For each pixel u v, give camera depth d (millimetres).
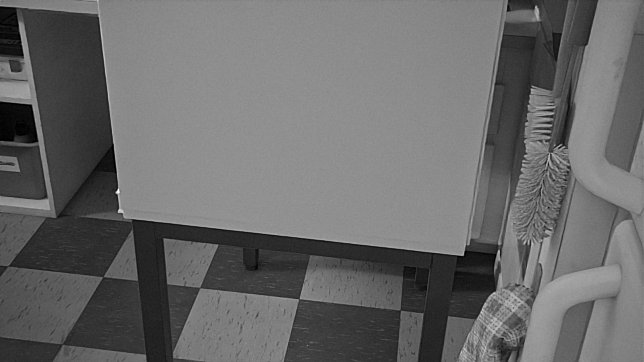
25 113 3020
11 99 2506
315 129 1265
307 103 1244
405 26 1159
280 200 1343
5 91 2536
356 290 2444
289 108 1253
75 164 2831
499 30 1149
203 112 1278
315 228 1362
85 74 2841
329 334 2270
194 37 1214
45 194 2761
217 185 1346
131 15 1210
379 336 2271
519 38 2149
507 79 2247
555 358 808
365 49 1185
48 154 2608
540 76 1996
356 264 2557
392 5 1146
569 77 687
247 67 1227
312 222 1357
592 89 550
